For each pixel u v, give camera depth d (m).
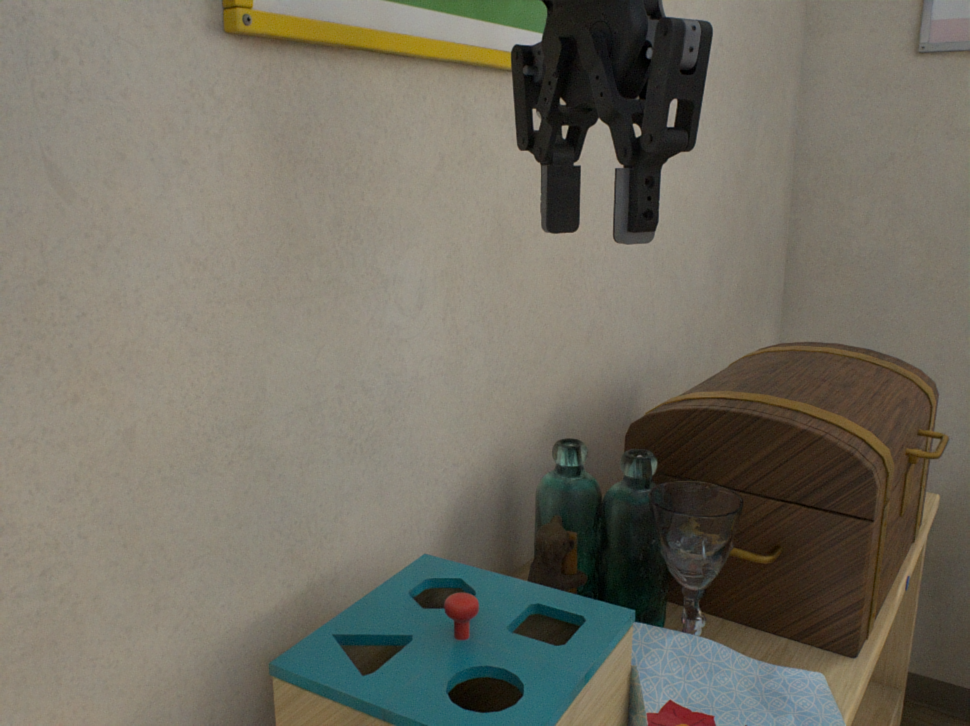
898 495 0.813
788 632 0.775
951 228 1.455
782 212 1.568
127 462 0.502
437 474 0.767
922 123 1.448
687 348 1.250
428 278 0.718
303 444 0.622
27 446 0.450
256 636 0.608
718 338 1.361
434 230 0.716
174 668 0.551
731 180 1.313
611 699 0.559
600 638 0.547
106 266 0.474
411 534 0.747
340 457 0.657
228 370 0.556
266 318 0.577
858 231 1.539
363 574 0.699
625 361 1.074
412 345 0.712
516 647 0.538
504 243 0.808
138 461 0.508
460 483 0.800
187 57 0.499
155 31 0.479
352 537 0.681
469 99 0.732
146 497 0.516
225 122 0.528
